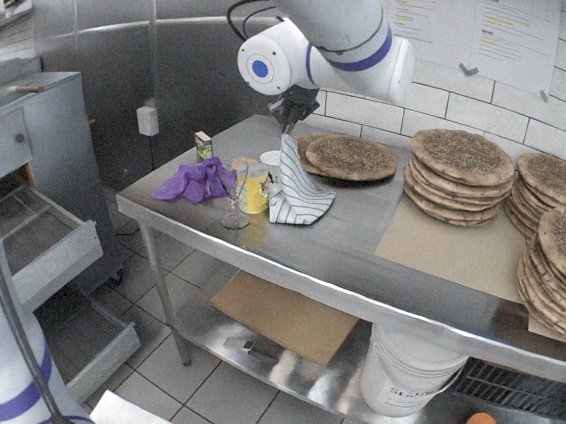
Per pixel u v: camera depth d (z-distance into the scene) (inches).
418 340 32.93
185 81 70.25
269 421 50.54
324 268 29.75
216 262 81.48
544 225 24.99
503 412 37.33
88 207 58.45
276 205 35.40
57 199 51.57
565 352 20.61
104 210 62.25
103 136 95.62
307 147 48.20
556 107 35.10
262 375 45.15
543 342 21.90
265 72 20.10
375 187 40.73
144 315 67.30
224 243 32.14
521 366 21.97
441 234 33.66
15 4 91.52
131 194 38.38
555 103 34.95
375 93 18.81
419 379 32.28
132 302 69.93
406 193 39.81
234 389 55.34
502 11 32.89
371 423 38.89
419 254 31.18
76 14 76.63
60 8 78.84
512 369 32.28
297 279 29.59
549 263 22.61
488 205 33.18
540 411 35.82
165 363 58.49
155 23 65.91
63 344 49.62
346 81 18.72
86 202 57.73
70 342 45.98
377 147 47.26
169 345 61.91
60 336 46.56
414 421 38.54
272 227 34.14
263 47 18.91
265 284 56.53
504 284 27.65
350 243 32.47
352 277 28.89
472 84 40.48
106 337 50.05
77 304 57.44
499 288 27.29
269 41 18.73
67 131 49.58
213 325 51.92
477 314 25.13
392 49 16.08
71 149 51.48
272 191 38.85
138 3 65.23
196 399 53.08
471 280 28.28
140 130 80.65
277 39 18.93
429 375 31.21
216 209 36.35
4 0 87.98
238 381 56.73
